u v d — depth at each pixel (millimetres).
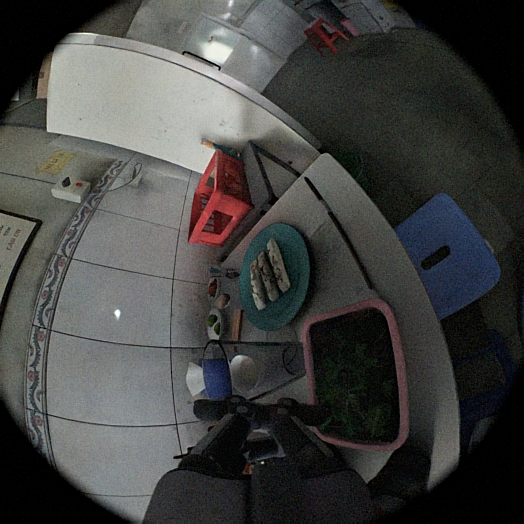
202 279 676
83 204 482
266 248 376
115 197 598
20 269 233
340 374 144
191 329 544
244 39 1655
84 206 482
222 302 458
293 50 1856
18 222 250
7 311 158
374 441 90
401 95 560
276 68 2239
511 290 169
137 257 553
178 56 404
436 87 345
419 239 277
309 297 263
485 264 144
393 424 89
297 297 263
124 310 439
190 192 905
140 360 393
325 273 248
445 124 379
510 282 178
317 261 265
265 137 857
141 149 757
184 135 764
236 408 86
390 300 160
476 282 157
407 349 128
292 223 331
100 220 513
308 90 1390
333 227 250
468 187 345
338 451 126
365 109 806
